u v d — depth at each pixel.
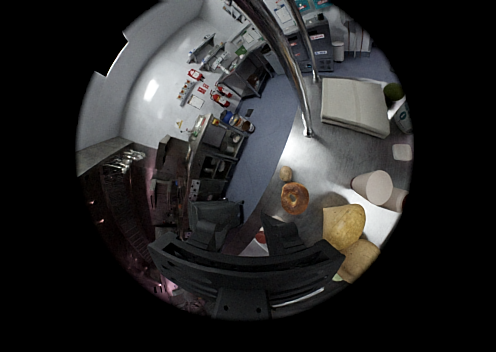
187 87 1.222
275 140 1.303
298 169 0.240
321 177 0.183
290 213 0.194
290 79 0.091
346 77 0.126
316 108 0.229
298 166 0.243
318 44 0.409
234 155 1.646
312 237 0.130
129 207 0.655
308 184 0.205
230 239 1.293
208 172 1.442
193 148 1.278
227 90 1.856
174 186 1.654
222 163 1.787
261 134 1.528
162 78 0.842
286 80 1.385
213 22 0.629
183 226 1.234
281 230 0.053
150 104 0.886
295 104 1.169
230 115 1.806
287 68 0.074
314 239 0.123
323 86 0.180
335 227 0.068
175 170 1.612
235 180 1.678
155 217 1.277
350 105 0.115
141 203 0.997
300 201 0.184
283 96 1.369
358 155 0.110
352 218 0.052
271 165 1.244
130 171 0.780
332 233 0.065
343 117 0.134
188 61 0.953
